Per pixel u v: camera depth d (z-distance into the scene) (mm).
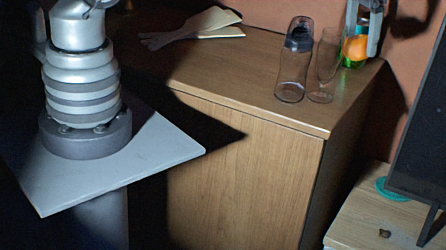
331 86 1144
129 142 937
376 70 1223
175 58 1251
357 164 1488
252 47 1323
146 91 1220
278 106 1059
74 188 820
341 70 1217
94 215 982
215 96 1101
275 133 1062
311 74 1194
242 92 1108
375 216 1222
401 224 1200
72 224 1006
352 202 1264
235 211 1243
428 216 1153
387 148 1409
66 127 874
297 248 1193
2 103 1615
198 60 1245
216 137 1162
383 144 1410
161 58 1249
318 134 999
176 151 916
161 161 889
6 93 1574
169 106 1200
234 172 1182
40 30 897
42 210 773
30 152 902
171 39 1316
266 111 1044
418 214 1232
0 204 1967
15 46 1432
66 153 880
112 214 1003
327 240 1158
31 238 1817
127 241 1108
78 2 775
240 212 1234
